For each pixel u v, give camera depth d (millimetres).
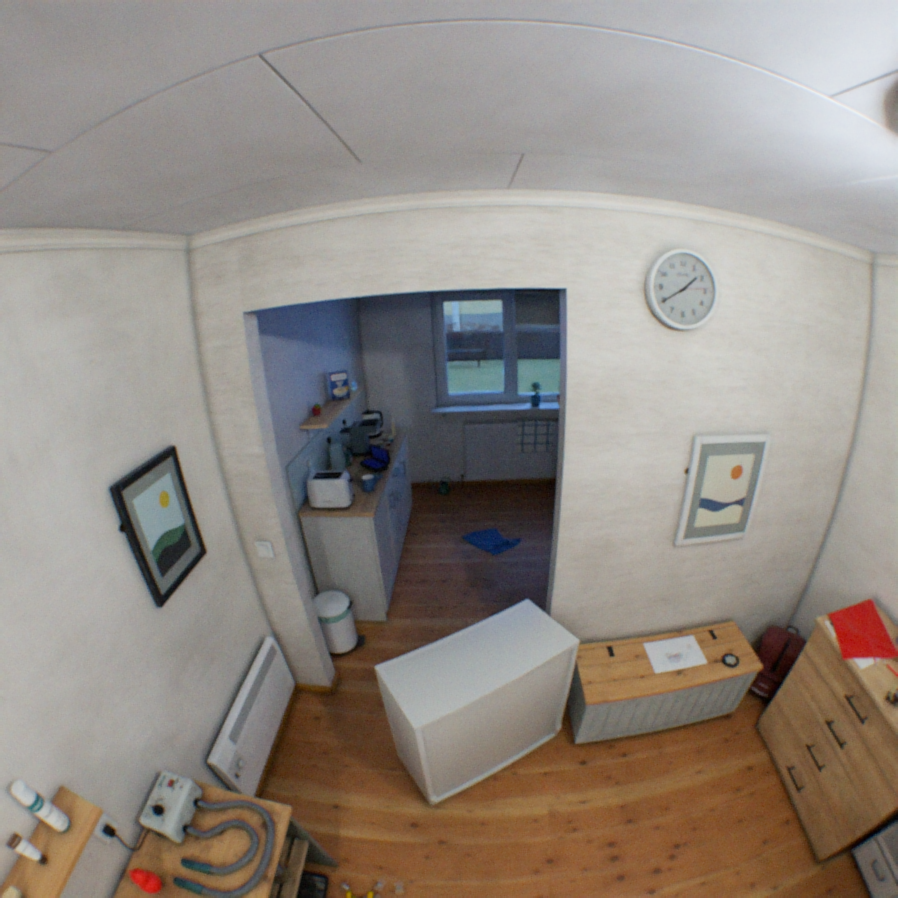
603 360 1492
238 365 1554
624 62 392
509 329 4236
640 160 839
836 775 896
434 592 3122
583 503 1705
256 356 1612
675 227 1288
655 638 1921
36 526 731
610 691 1661
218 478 1694
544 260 1375
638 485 1666
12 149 289
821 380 1441
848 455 1559
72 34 162
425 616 2876
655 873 1046
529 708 1649
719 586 1855
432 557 3553
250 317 1544
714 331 1418
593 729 1728
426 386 4408
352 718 2062
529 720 1695
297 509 2555
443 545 3715
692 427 1564
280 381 2370
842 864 680
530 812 1479
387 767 1764
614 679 1723
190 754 1163
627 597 1882
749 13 203
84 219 736
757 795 1236
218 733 1383
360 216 1342
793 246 1247
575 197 1266
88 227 811
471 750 1544
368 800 1575
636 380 1511
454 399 4530
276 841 843
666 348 1458
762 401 1502
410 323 4179
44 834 408
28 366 709
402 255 1391
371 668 2428
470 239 1362
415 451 4673
